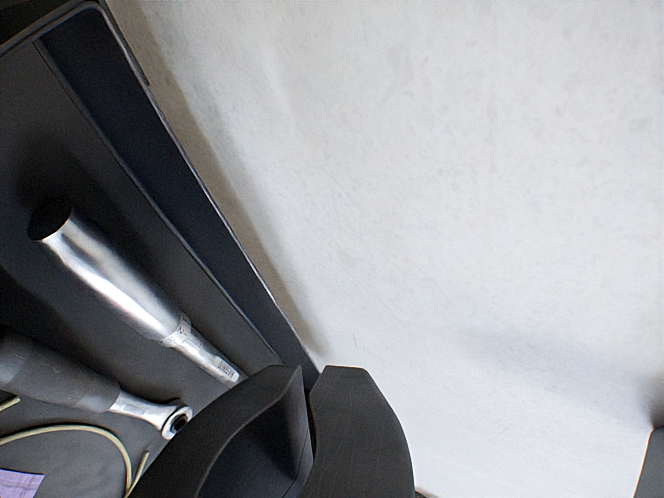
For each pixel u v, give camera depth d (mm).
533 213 131
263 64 147
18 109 140
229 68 160
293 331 287
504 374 245
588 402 212
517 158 117
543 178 117
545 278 152
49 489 205
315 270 287
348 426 99
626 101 86
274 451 115
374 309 282
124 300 188
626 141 93
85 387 188
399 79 119
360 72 125
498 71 100
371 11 106
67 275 163
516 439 342
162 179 183
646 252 114
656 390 165
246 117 182
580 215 120
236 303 324
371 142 148
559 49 86
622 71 81
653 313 132
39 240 145
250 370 381
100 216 191
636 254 117
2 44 83
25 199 155
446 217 158
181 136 237
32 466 191
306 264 287
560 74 91
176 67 181
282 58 139
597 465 285
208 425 101
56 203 158
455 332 237
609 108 90
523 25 87
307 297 350
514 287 169
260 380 128
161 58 181
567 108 96
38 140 152
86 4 97
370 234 202
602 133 96
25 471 187
